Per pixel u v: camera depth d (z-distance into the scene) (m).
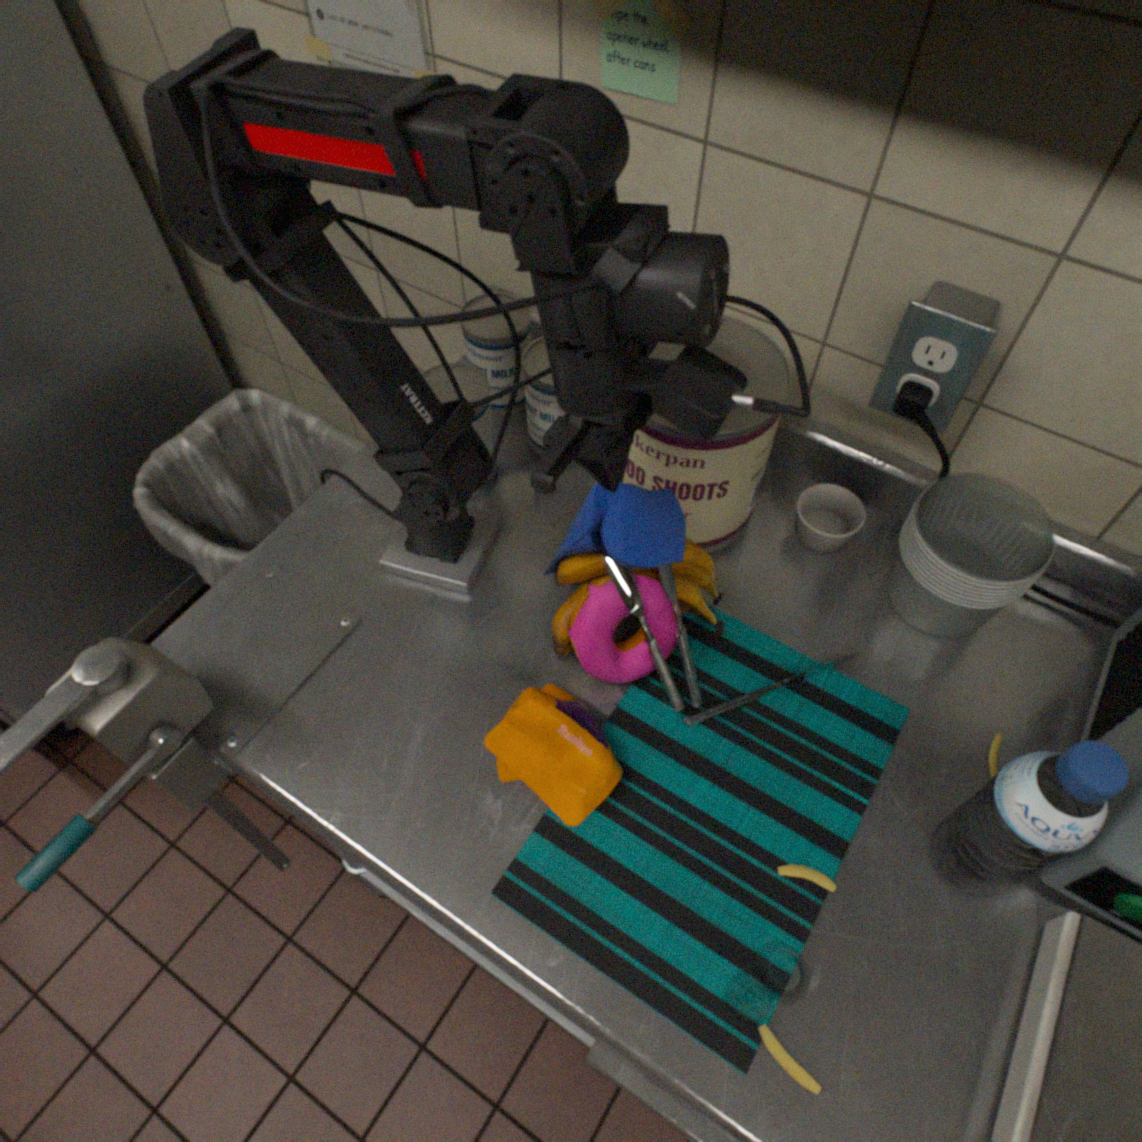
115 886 1.499
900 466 0.809
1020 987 0.597
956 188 0.616
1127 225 0.571
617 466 0.605
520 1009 1.384
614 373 0.525
